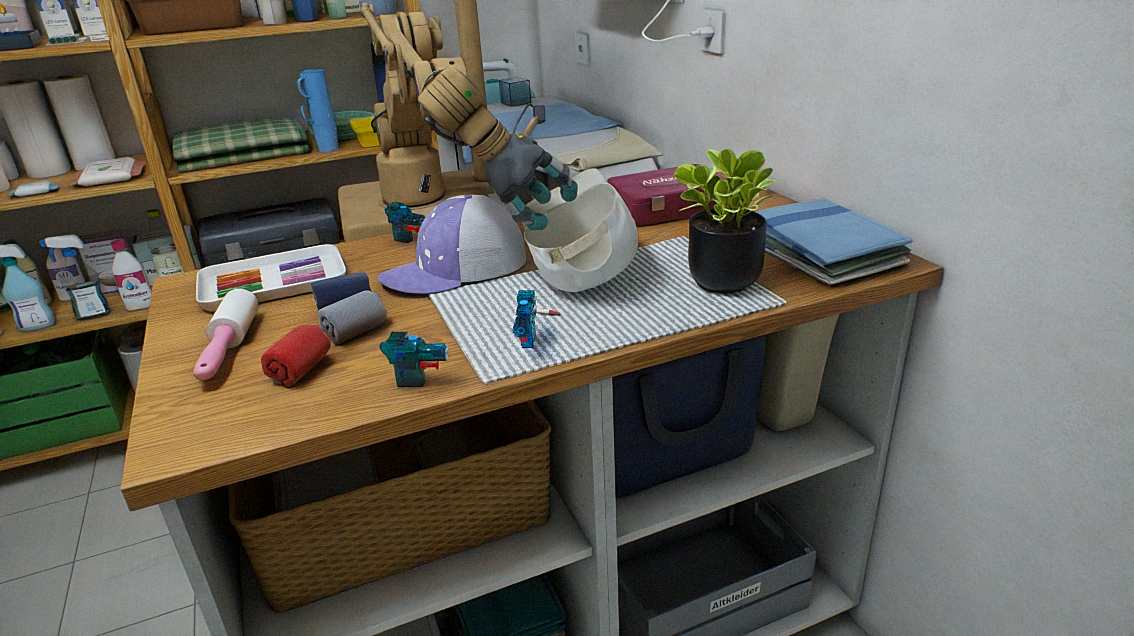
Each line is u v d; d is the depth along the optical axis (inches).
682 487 54.77
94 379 88.29
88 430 90.49
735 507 72.73
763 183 45.74
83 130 83.69
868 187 53.72
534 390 39.92
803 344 54.91
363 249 56.55
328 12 88.63
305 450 35.96
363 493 44.49
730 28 64.34
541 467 49.72
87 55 85.69
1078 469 43.52
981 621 53.22
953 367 50.32
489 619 55.29
